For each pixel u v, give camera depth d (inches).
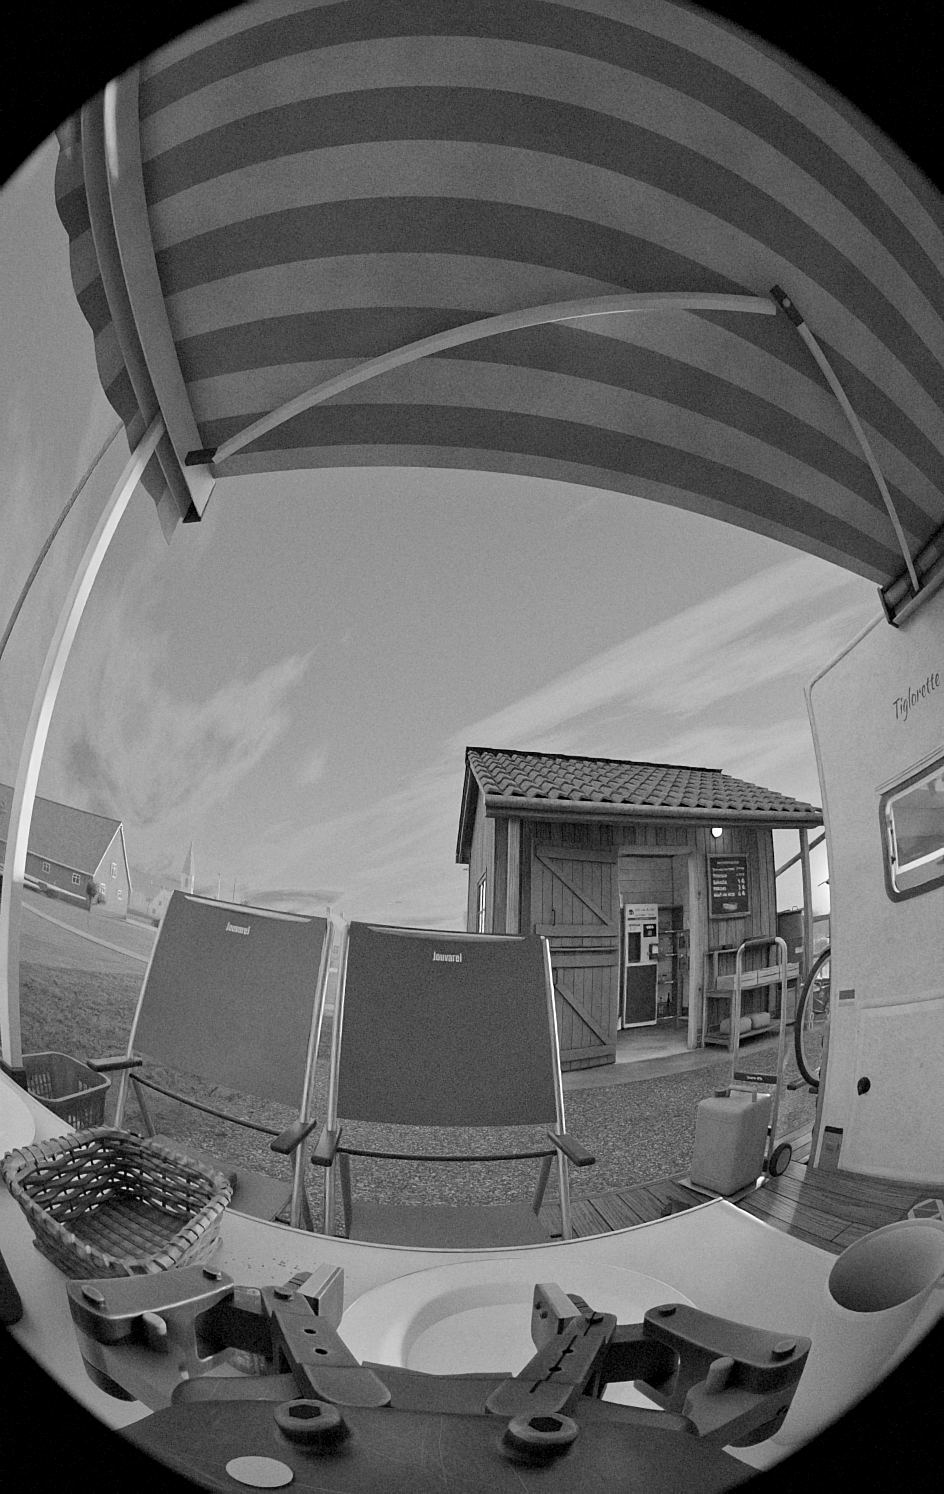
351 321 27.59
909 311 13.52
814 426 30.38
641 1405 3.53
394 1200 61.54
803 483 37.24
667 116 10.40
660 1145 81.11
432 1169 76.37
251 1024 36.65
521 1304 9.04
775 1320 4.78
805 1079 66.37
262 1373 4.04
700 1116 62.34
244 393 31.81
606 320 26.96
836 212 10.50
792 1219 35.78
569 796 169.15
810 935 167.30
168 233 16.18
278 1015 37.43
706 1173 55.93
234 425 34.62
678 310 24.83
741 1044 165.66
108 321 17.74
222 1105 86.41
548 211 19.66
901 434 25.86
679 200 16.49
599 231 20.47
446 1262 11.75
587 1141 90.77
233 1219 11.40
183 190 13.36
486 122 13.58
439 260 23.51
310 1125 31.27
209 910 42.89
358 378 29.59
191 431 33.07
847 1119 44.57
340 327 27.95
